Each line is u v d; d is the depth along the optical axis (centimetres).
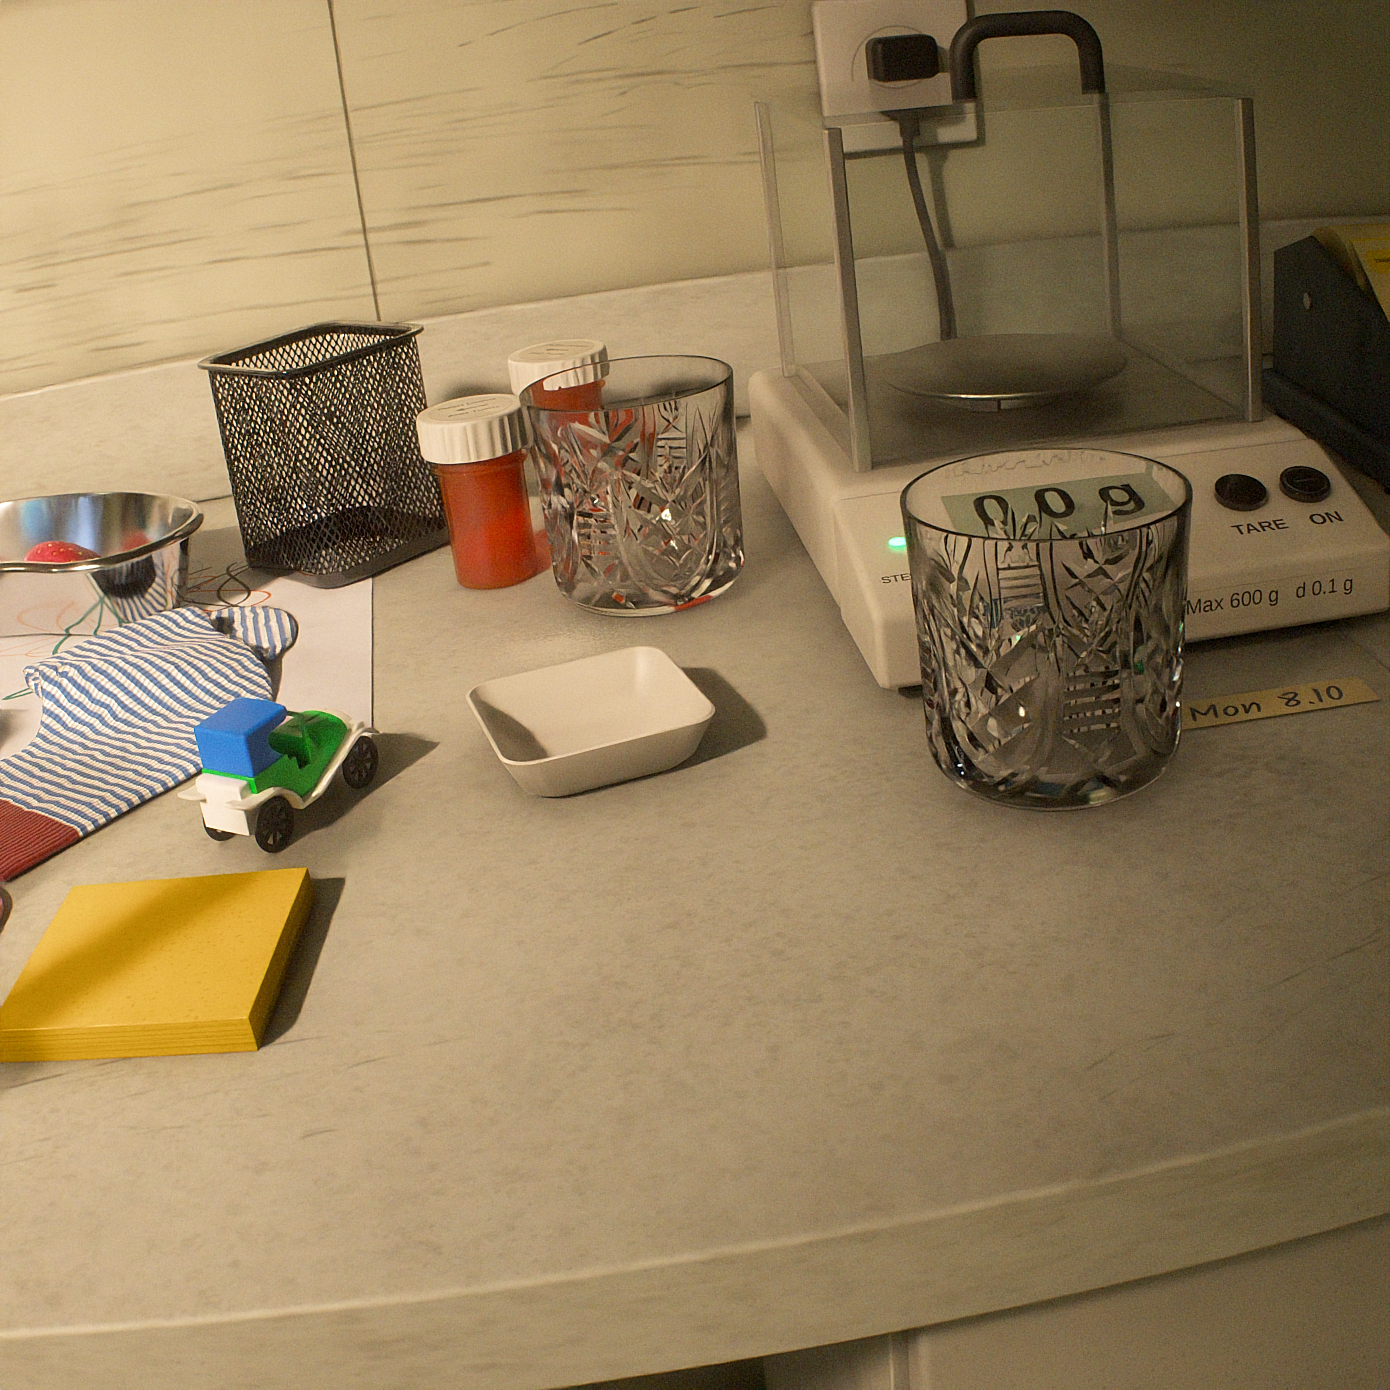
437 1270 33.5
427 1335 33.3
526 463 87.8
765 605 65.4
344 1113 38.8
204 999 41.9
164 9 79.2
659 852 48.7
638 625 65.0
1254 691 53.7
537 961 44.1
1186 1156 34.0
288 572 74.0
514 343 87.8
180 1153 37.8
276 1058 41.1
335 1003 43.2
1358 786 47.1
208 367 71.5
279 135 82.8
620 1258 33.3
